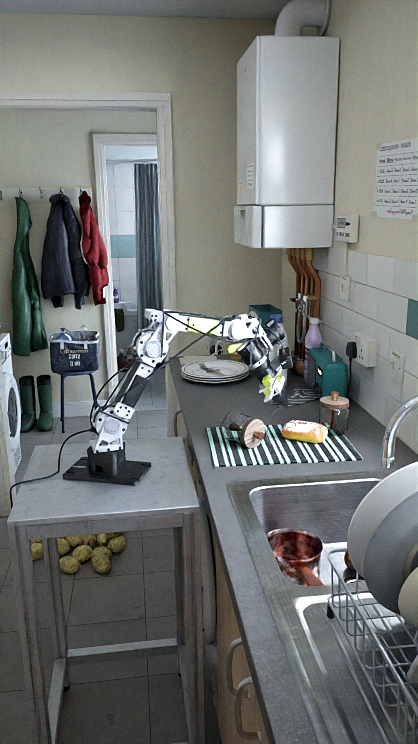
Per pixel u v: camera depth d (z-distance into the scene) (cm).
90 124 415.0
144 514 140.9
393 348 174.9
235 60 273.9
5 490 312.8
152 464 165.7
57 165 419.1
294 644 92.2
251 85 214.5
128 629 229.5
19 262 417.3
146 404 493.6
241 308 305.0
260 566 112.2
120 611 239.8
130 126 418.7
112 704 194.8
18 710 193.0
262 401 208.8
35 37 260.9
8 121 407.7
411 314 162.5
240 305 304.5
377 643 77.5
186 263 295.3
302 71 206.9
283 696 82.8
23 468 374.4
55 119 411.2
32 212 425.1
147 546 285.8
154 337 152.2
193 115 277.8
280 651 91.2
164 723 187.3
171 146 278.4
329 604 98.2
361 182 194.6
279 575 109.6
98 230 423.7
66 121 412.4
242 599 103.4
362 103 190.7
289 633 94.6
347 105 203.5
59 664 193.6
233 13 262.2
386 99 173.2
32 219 426.3
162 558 275.8
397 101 166.3
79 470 160.2
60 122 412.1
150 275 602.2
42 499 146.5
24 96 264.8
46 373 456.9
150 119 419.2
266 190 215.9
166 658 214.4
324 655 90.8
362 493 148.2
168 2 247.0
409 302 163.3
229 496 140.4
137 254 593.9
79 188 423.5
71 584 257.6
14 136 410.6
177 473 159.8
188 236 292.0
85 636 226.1
